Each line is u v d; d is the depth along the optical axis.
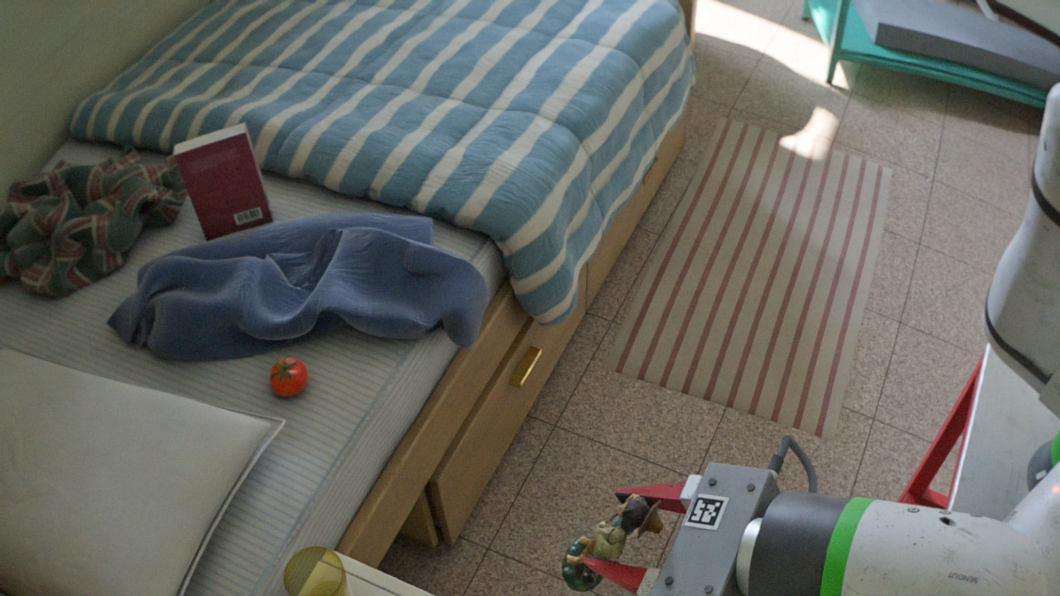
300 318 1.284
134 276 1.431
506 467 1.851
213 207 1.399
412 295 1.333
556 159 1.470
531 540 1.774
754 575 0.577
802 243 2.141
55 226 1.385
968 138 2.402
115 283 1.427
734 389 1.931
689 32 1.935
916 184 2.274
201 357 1.320
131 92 1.600
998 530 0.503
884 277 2.098
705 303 2.045
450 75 1.569
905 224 2.193
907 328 2.022
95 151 1.627
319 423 1.275
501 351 1.620
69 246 1.367
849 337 2.000
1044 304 0.867
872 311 2.045
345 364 1.325
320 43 1.662
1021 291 0.883
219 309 1.267
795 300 2.051
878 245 2.148
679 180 2.253
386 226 1.368
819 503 0.577
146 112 1.550
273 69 1.628
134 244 1.468
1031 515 0.606
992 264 2.135
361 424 1.286
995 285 0.948
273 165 1.498
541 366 1.848
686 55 1.863
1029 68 2.304
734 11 2.702
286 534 1.207
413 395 1.386
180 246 1.457
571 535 1.778
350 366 1.324
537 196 1.424
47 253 1.409
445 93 1.556
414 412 1.416
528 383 1.808
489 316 1.522
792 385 1.936
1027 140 2.430
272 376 1.261
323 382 1.305
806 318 2.026
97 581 1.042
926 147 2.361
